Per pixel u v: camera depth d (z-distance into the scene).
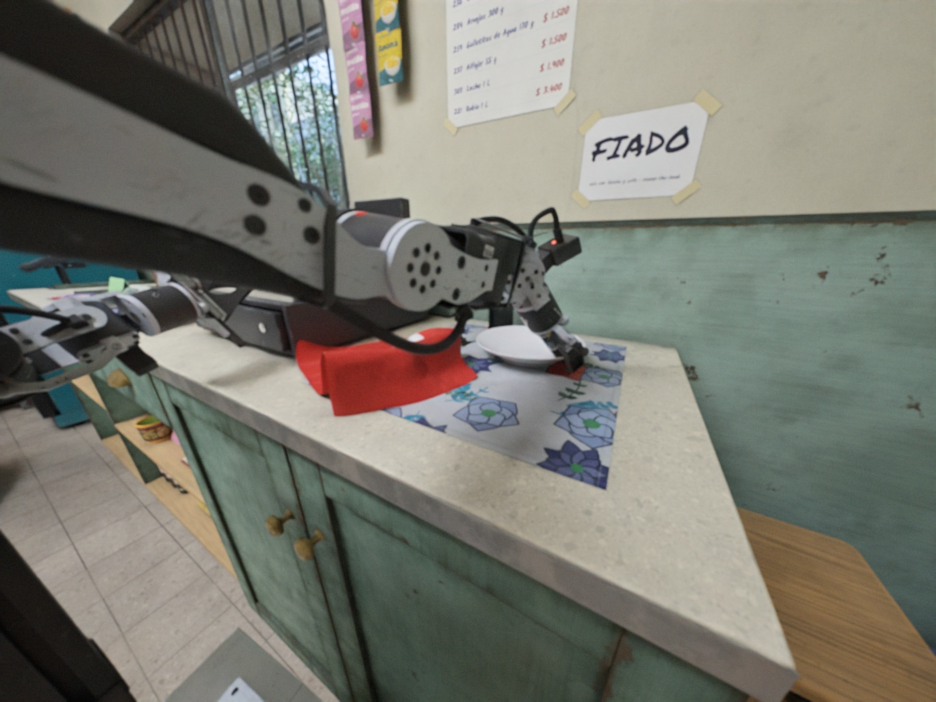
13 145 0.070
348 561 0.422
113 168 0.083
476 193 0.748
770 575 0.471
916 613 0.583
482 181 0.732
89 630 0.879
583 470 0.274
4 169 0.071
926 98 0.405
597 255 0.659
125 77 0.083
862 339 0.503
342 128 0.884
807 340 0.537
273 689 0.443
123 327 0.338
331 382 0.342
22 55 0.070
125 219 0.091
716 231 0.550
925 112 0.408
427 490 0.250
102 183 0.083
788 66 0.452
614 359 0.559
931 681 0.356
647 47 0.520
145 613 0.921
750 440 0.627
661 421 0.357
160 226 0.098
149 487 1.279
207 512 1.148
